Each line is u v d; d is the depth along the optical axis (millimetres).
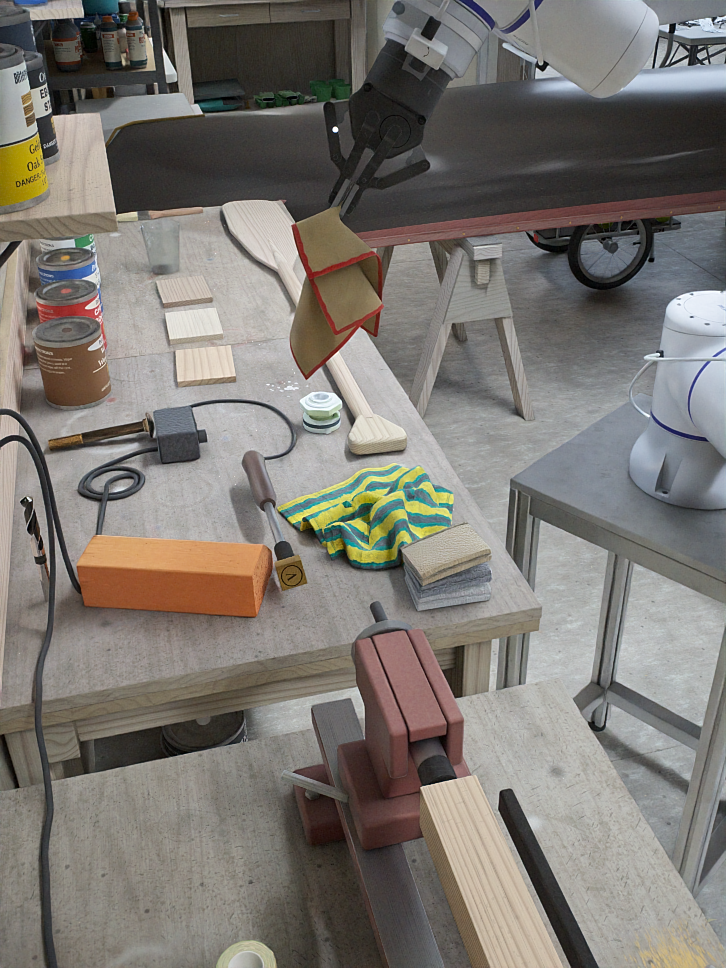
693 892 1730
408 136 1019
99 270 2217
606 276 4600
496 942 653
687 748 2200
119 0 5034
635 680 2381
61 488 1459
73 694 1102
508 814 778
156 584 1195
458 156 2998
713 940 908
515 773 1075
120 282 2154
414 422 1609
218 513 1398
